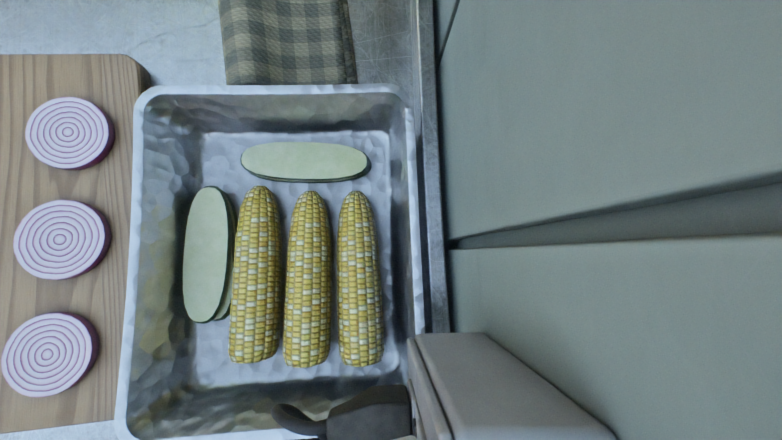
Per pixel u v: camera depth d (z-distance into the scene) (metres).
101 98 0.358
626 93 0.093
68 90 0.359
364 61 0.382
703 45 0.073
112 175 0.349
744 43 0.066
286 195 0.364
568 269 0.121
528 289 0.153
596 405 0.111
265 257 0.317
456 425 0.106
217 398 0.324
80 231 0.335
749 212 0.076
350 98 0.320
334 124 0.359
